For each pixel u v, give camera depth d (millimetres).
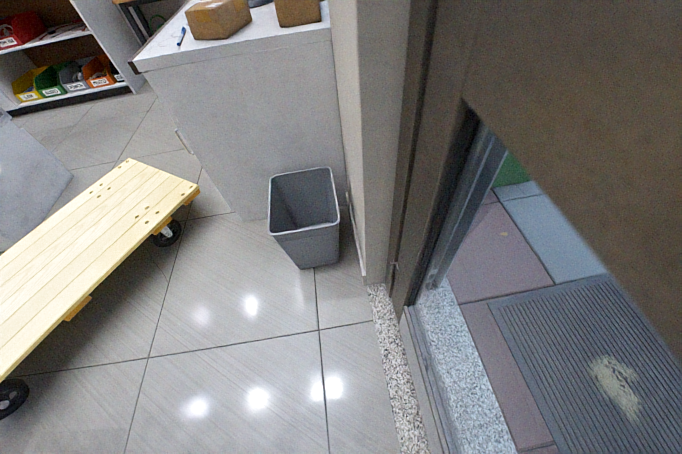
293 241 844
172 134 1754
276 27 706
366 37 343
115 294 1043
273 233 793
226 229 1202
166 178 1168
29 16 1912
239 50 680
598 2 117
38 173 1365
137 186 1153
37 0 1982
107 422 771
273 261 1075
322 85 784
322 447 698
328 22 692
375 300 934
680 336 106
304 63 728
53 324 784
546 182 170
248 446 712
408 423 711
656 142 105
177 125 813
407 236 561
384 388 771
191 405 785
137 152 1662
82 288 853
